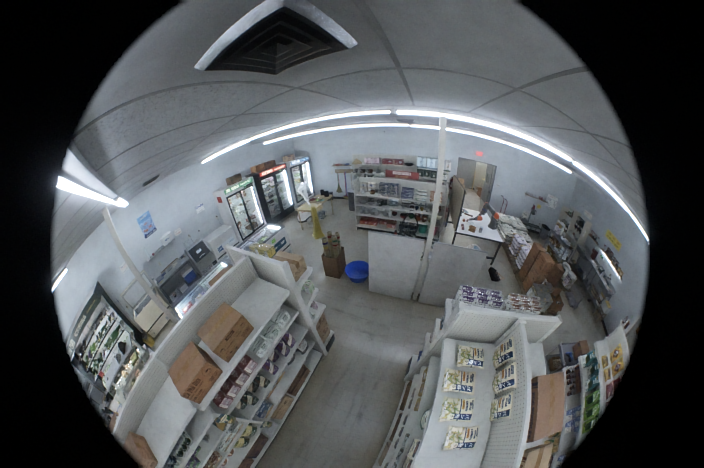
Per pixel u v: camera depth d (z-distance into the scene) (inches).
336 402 69.02
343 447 47.72
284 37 8.24
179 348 29.25
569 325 57.23
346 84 30.57
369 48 13.32
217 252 157.58
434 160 188.67
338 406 67.12
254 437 36.24
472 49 7.50
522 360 19.34
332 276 146.05
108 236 44.31
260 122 59.78
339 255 135.88
